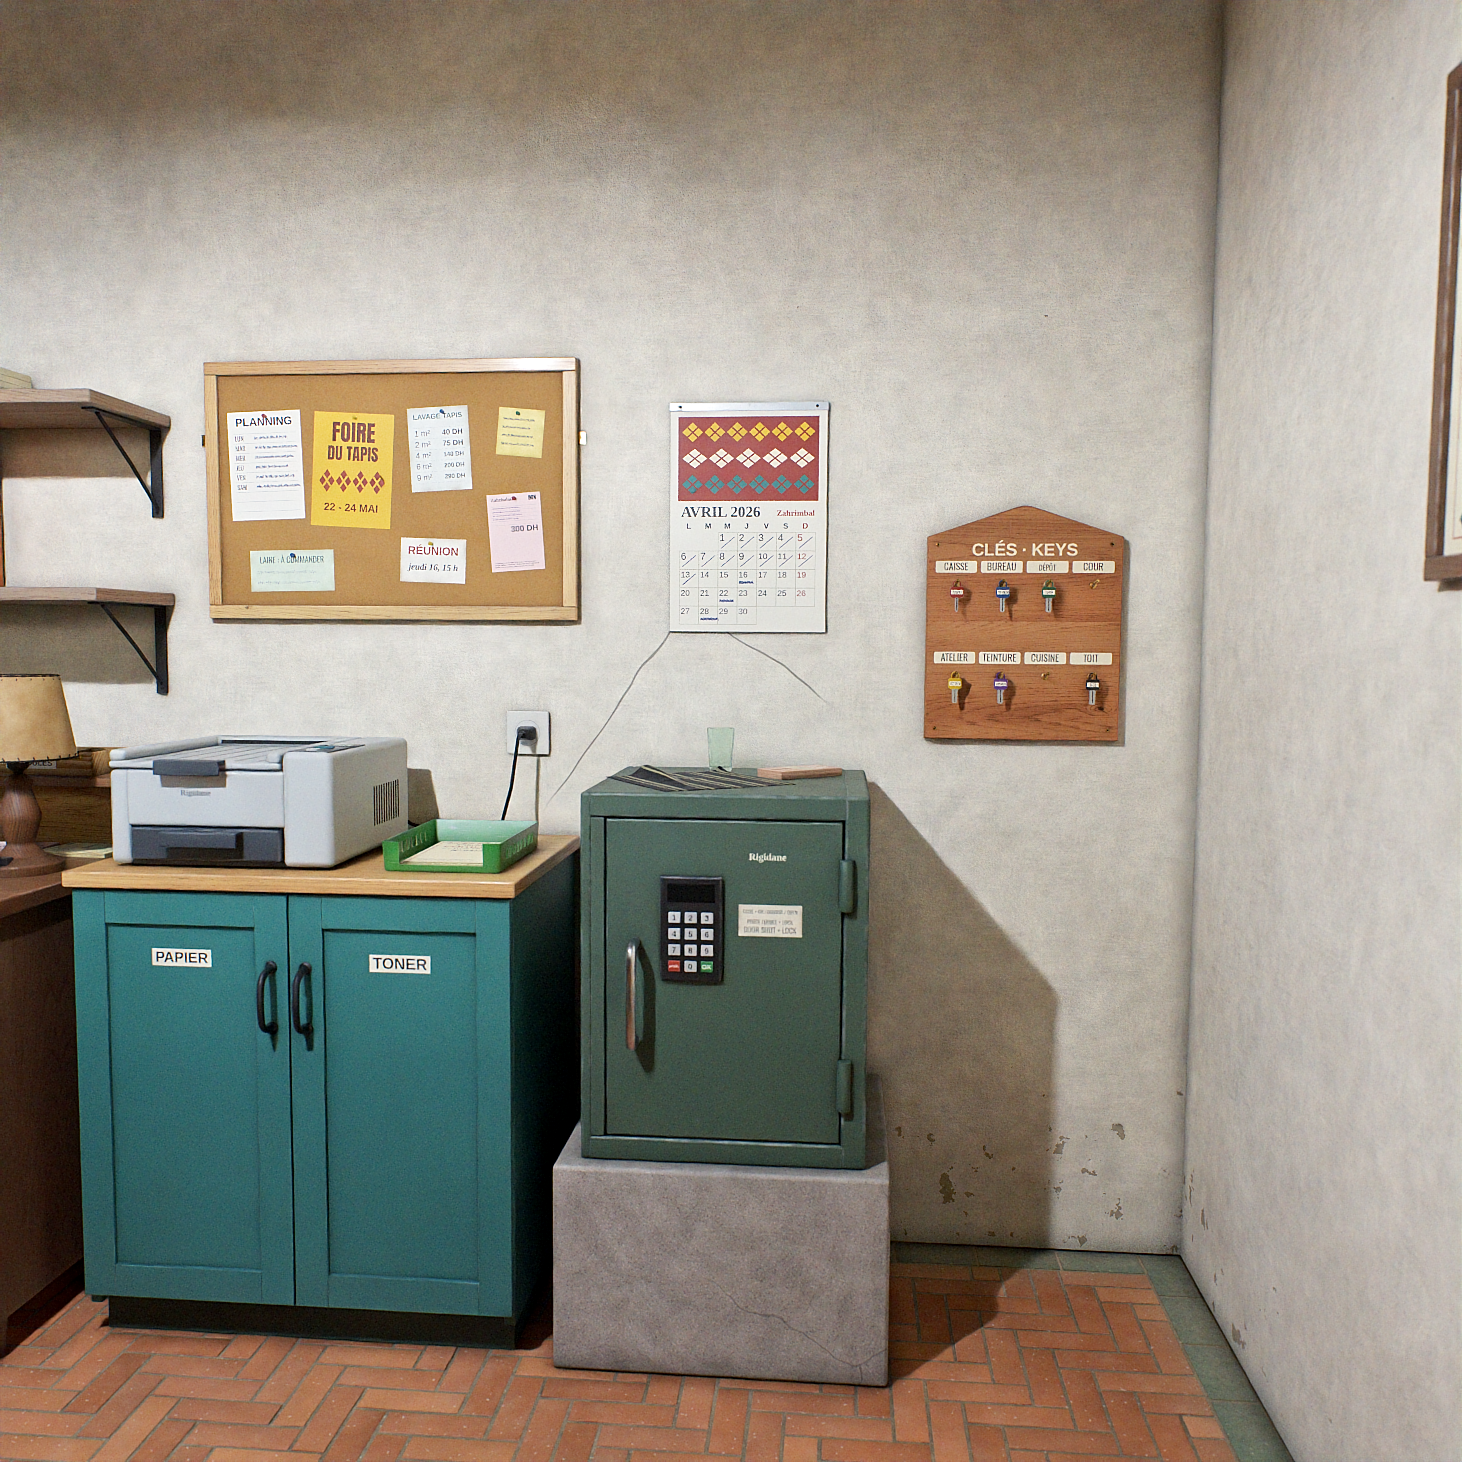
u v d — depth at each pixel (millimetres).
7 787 2227
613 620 2445
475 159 2403
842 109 2336
